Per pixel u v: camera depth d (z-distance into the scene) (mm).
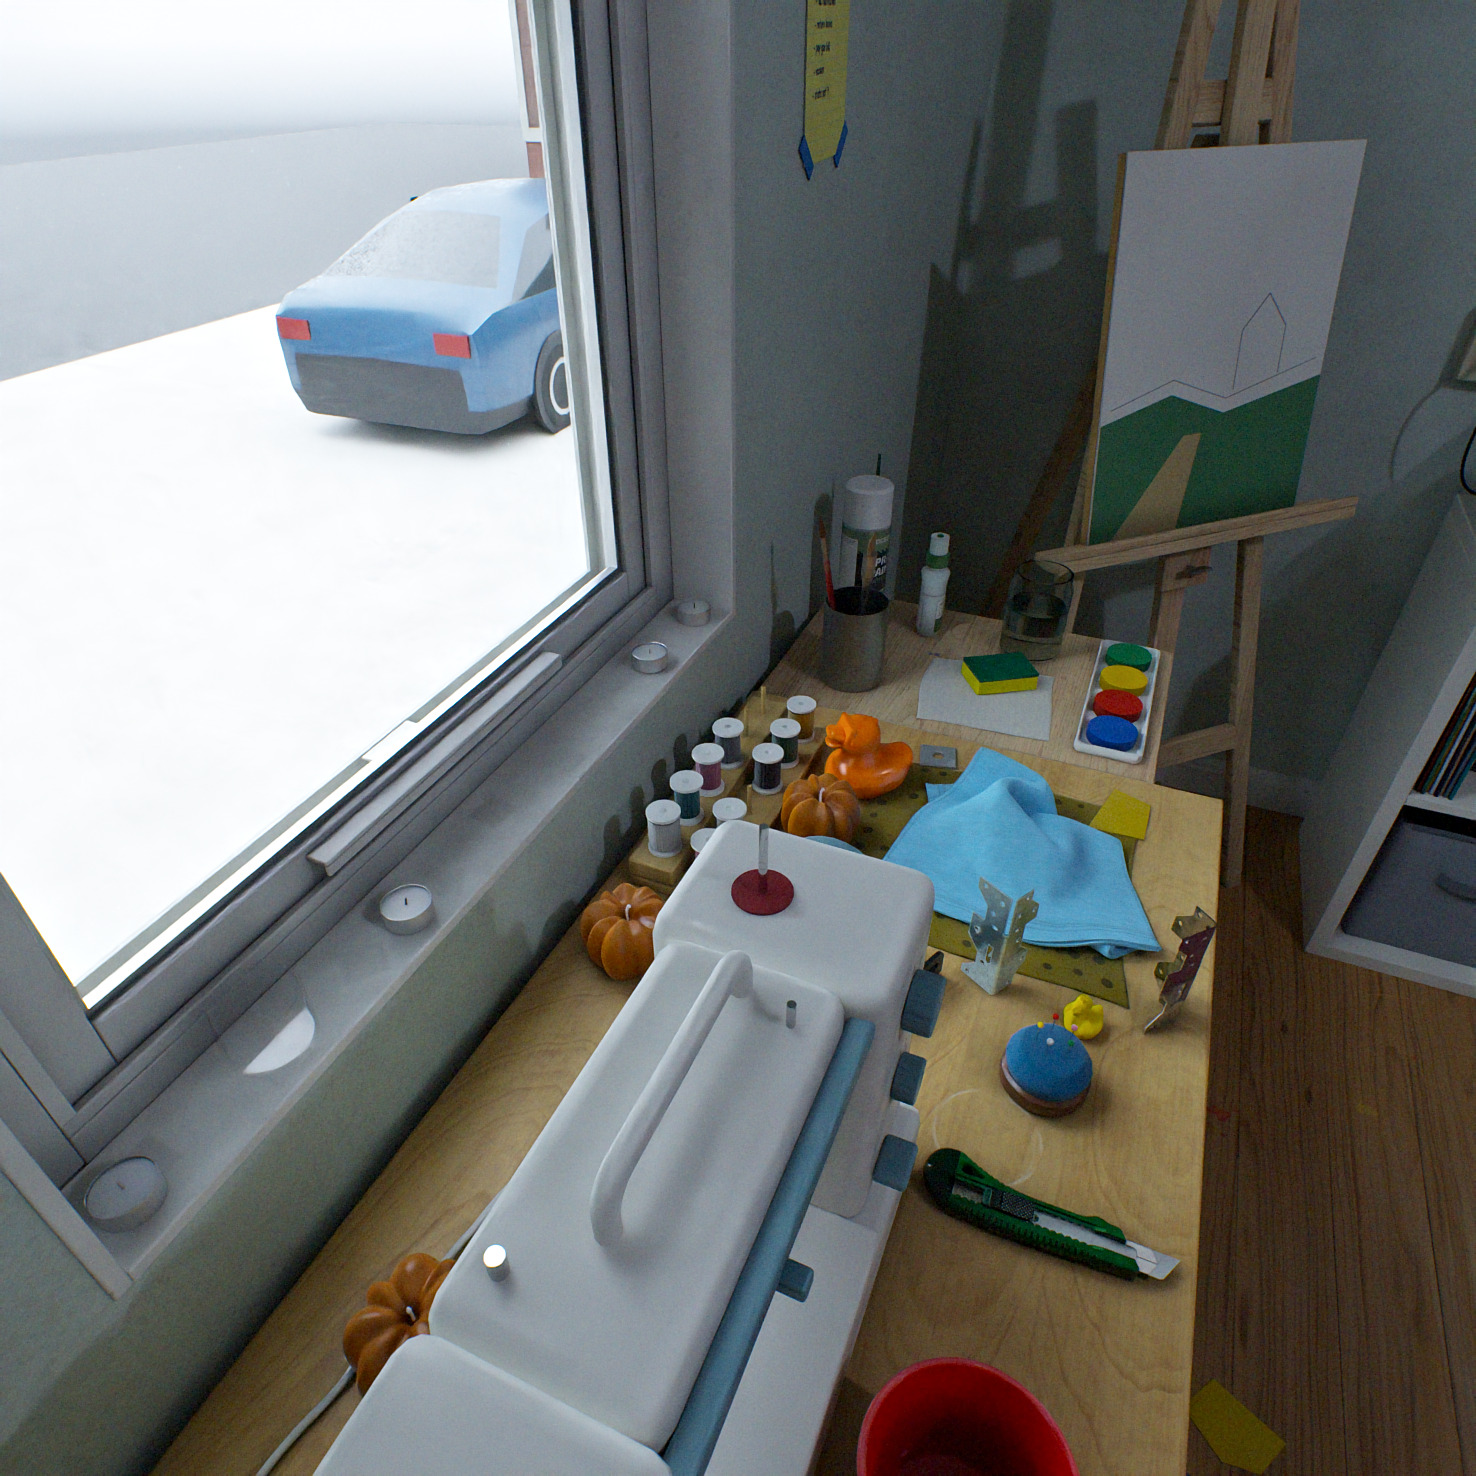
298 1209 658
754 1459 489
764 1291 375
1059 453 1710
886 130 1222
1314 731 2049
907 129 1298
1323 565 1861
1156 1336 612
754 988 470
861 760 1013
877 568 1308
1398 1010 1732
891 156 1265
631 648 1059
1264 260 1334
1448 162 1473
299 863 701
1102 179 1662
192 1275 580
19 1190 458
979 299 1845
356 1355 564
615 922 825
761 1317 371
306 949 714
